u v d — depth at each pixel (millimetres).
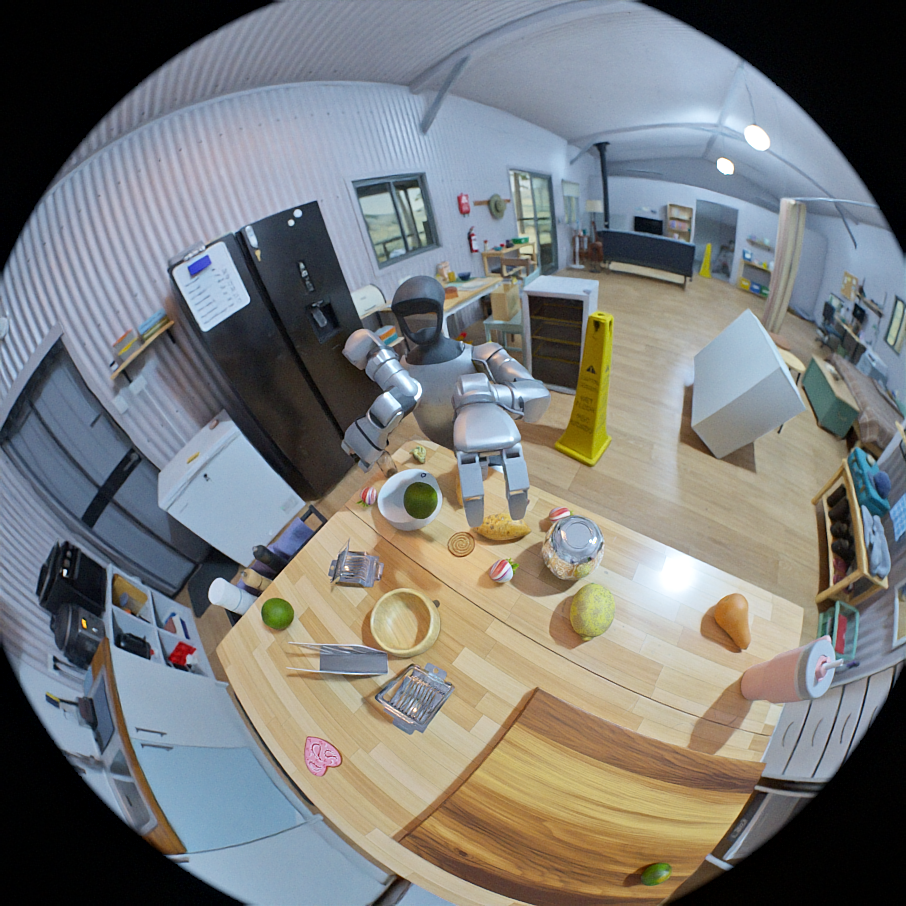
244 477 1467
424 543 579
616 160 4857
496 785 235
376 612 449
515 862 117
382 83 989
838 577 519
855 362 1403
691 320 2878
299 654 444
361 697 381
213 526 1353
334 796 237
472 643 428
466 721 337
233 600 490
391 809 225
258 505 1601
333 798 233
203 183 742
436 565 542
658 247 3450
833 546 638
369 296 1967
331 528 647
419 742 318
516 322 2289
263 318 1142
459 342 675
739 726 175
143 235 629
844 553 551
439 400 693
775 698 133
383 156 1562
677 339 2567
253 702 364
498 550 538
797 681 107
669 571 422
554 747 264
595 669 353
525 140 2621
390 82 1006
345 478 2044
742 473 1354
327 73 619
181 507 1148
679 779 152
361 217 1785
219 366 1112
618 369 2326
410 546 580
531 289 1716
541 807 194
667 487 1465
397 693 343
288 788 632
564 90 1405
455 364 642
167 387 1209
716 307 3175
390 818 211
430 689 366
